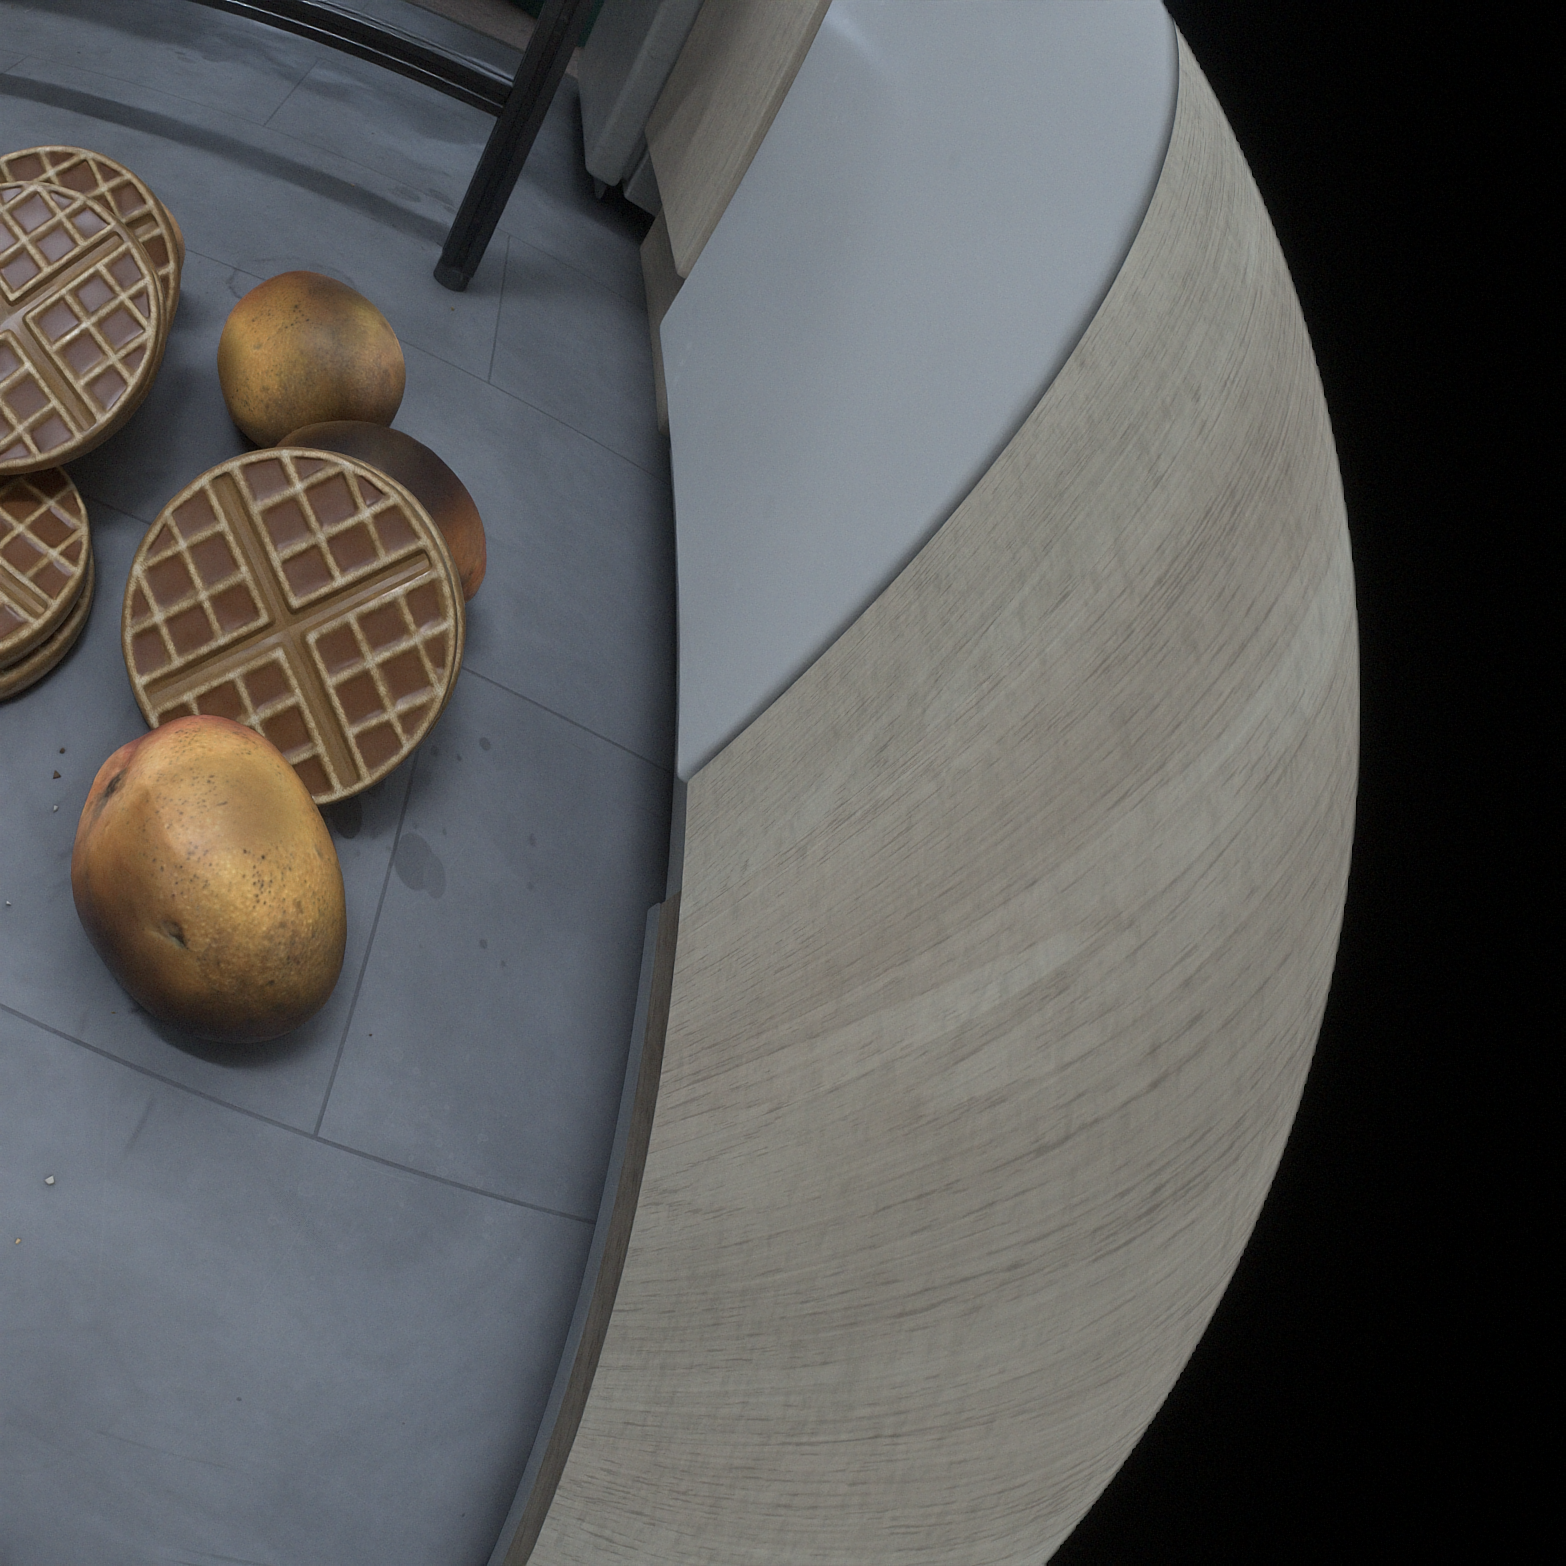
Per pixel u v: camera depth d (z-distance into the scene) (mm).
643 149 960
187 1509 331
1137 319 136
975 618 239
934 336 286
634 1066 480
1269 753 68
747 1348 213
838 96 394
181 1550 318
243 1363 376
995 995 178
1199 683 110
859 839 280
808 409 405
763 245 501
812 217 428
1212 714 101
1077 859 158
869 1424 137
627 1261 311
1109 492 163
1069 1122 123
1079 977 142
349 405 563
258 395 588
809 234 430
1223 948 77
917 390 298
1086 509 176
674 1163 316
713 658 452
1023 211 207
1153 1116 87
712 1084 316
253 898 381
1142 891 123
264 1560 320
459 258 811
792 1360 189
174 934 383
